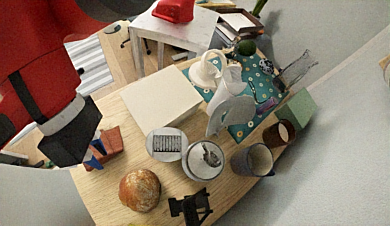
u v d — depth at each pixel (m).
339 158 0.201
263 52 1.294
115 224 0.237
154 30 0.523
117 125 0.330
